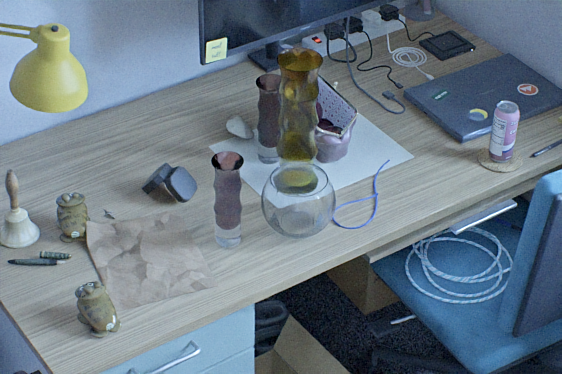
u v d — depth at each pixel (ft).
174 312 7.516
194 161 8.728
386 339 10.809
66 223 7.956
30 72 7.416
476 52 9.978
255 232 8.131
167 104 9.283
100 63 9.082
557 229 7.523
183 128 9.042
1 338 8.020
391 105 9.346
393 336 10.822
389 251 8.499
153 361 7.597
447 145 8.955
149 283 7.703
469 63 9.844
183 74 9.613
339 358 10.593
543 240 7.563
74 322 7.427
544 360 8.958
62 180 8.519
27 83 7.420
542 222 7.505
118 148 8.828
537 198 7.425
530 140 9.030
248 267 7.856
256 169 8.659
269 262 7.899
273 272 7.825
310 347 9.771
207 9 8.382
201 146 8.872
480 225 9.676
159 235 8.071
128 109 9.218
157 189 8.466
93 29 8.882
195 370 7.888
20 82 7.444
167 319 7.467
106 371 7.390
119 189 8.456
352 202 8.392
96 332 7.329
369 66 9.772
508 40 10.086
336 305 11.115
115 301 7.569
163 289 7.663
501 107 8.551
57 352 7.227
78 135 8.941
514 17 9.928
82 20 8.784
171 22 9.268
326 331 10.855
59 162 8.680
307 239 8.087
